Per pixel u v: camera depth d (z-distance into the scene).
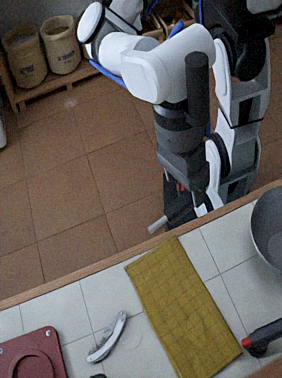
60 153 2.207
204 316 0.717
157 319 0.723
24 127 2.365
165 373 0.664
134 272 0.785
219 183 1.275
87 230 1.897
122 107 2.378
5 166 2.192
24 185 2.096
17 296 0.774
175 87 0.514
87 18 0.701
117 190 2.020
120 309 0.745
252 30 0.900
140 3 0.719
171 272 0.779
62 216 1.957
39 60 2.346
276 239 0.790
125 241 1.844
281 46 2.635
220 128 1.212
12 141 2.305
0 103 2.353
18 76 2.356
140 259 0.801
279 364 0.183
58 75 2.503
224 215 0.847
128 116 2.328
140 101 2.395
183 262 0.789
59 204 2.002
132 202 1.972
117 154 2.162
